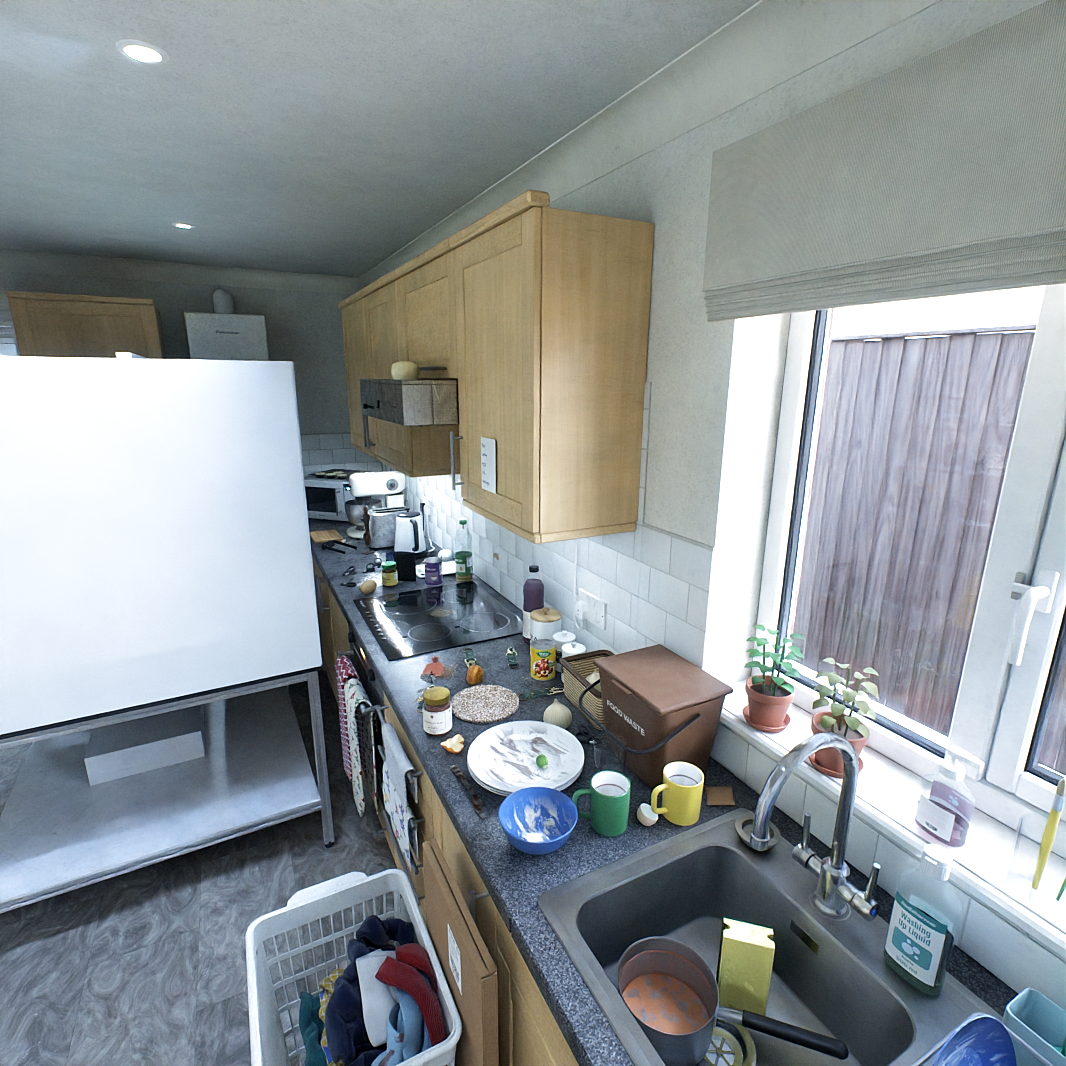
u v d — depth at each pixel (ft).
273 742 8.549
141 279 10.862
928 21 2.761
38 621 5.533
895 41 2.898
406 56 3.782
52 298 9.540
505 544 7.807
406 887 4.683
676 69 3.873
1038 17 2.277
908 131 2.734
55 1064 5.211
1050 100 2.274
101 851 6.574
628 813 3.883
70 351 9.849
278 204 7.076
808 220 3.233
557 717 4.906
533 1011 3.306
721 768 4.536
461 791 4.264
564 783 4.168
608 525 5.046
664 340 4.630
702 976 3.337
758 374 4.193
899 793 3.580
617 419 4.827
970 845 3.184
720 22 3.397
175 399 5.657
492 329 4.987
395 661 6.200
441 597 7.949
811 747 2.858
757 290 3.611
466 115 4.630
